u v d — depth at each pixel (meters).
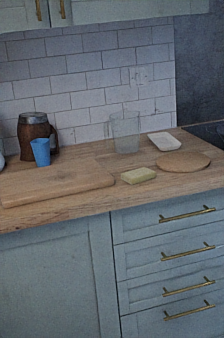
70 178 1.410
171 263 1.482
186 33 1.829
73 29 1.689
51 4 1.333
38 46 1.672
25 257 1.320
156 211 1.404
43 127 1.632
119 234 1.383
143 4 1.416
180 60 1.861
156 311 1.533
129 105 1.860
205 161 1.476
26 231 1.284
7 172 1.580
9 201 1.278
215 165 1.469
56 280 1.379
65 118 1.796
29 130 1.615
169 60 1.846
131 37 1.766
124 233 1.387
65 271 1.378
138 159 1.592
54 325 1.434
